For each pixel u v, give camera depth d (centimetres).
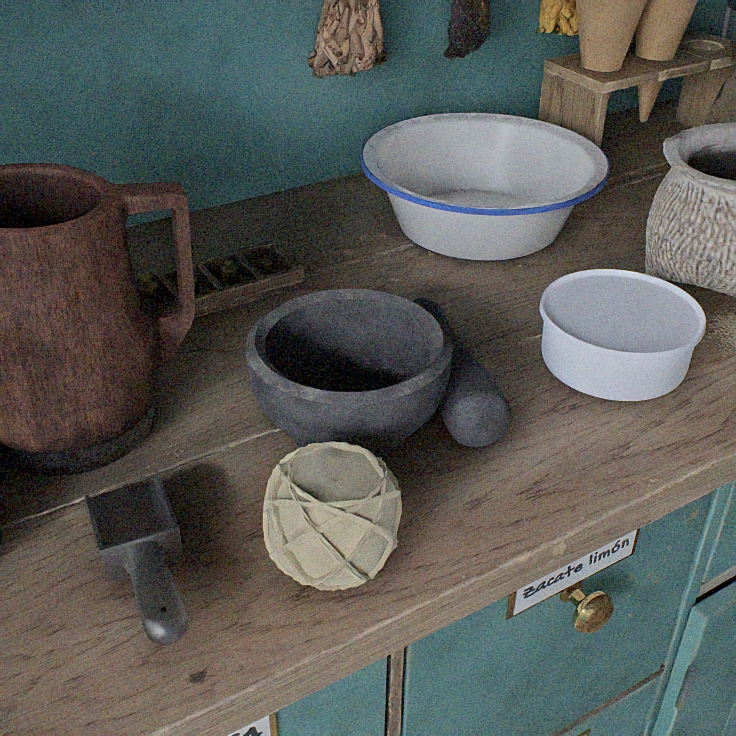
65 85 80.7
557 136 93.1
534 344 74.2
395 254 86.4
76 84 81.1
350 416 56.3
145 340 59.6
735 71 104.4
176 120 87.7
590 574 66.7
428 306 73.1
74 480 60.6
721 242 70.2
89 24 79.2
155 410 66.7
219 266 82.4
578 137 91.9
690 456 63.0
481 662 65.2
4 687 47.5
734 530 76.9
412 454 63.0
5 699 47.0
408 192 80.9
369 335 67.0
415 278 82.7
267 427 65.3
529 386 69.5
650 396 66.7
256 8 86.4
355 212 93.6
